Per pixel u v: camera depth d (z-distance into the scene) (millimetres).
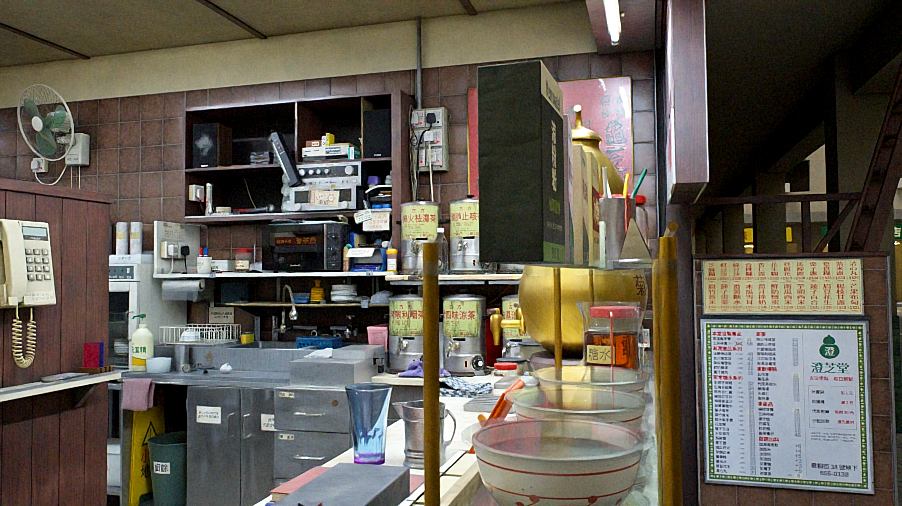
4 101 4418
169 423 3741
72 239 1964
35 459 1832
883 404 2948
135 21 3663
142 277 3623
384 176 3824
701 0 2404
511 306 2991
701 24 2401
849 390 2978
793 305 3050
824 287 3019
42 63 4346
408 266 3280
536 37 3494
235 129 4092
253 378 3198
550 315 1640
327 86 3801
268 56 3909
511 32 3530
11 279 1679
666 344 370
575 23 3443
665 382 370
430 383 405
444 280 3157
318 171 3516
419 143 3510
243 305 3555
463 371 3035
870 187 3964
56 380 1825
